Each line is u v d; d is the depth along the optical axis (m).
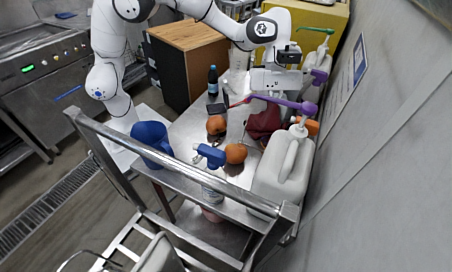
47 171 1.614
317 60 0.820
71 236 1.277
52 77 1.441
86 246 1.243
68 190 1.631
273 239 0.308
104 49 0.632
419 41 0.237
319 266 0.289
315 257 0.319
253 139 0.825
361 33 0.606
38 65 1.321
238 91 1.072
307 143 0.504
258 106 0.986
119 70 0.753
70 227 1.317
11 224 1.296
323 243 0.310
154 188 0.829
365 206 0.230
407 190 0.169
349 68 0.605
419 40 0.238
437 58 0.189
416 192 0.157
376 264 0.170
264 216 0.563
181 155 0.748
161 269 0.295
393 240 0.162
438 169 0.142
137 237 1.305
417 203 0.151
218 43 1.752
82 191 1.510
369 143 0.284
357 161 0.298
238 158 0.674
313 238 0.366
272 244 0.325
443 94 0.165
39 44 1.341
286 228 0.261
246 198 0.270
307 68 0.848
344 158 0.368
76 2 1.930
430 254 0.122
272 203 0.266
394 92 0.262
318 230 0.356
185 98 1.906
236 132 0.849
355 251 0.212
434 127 0.163
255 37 0.616
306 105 0.426
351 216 0.254
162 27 1.812
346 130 0.421
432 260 0.118
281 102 0.447
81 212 1.396
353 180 0.292
